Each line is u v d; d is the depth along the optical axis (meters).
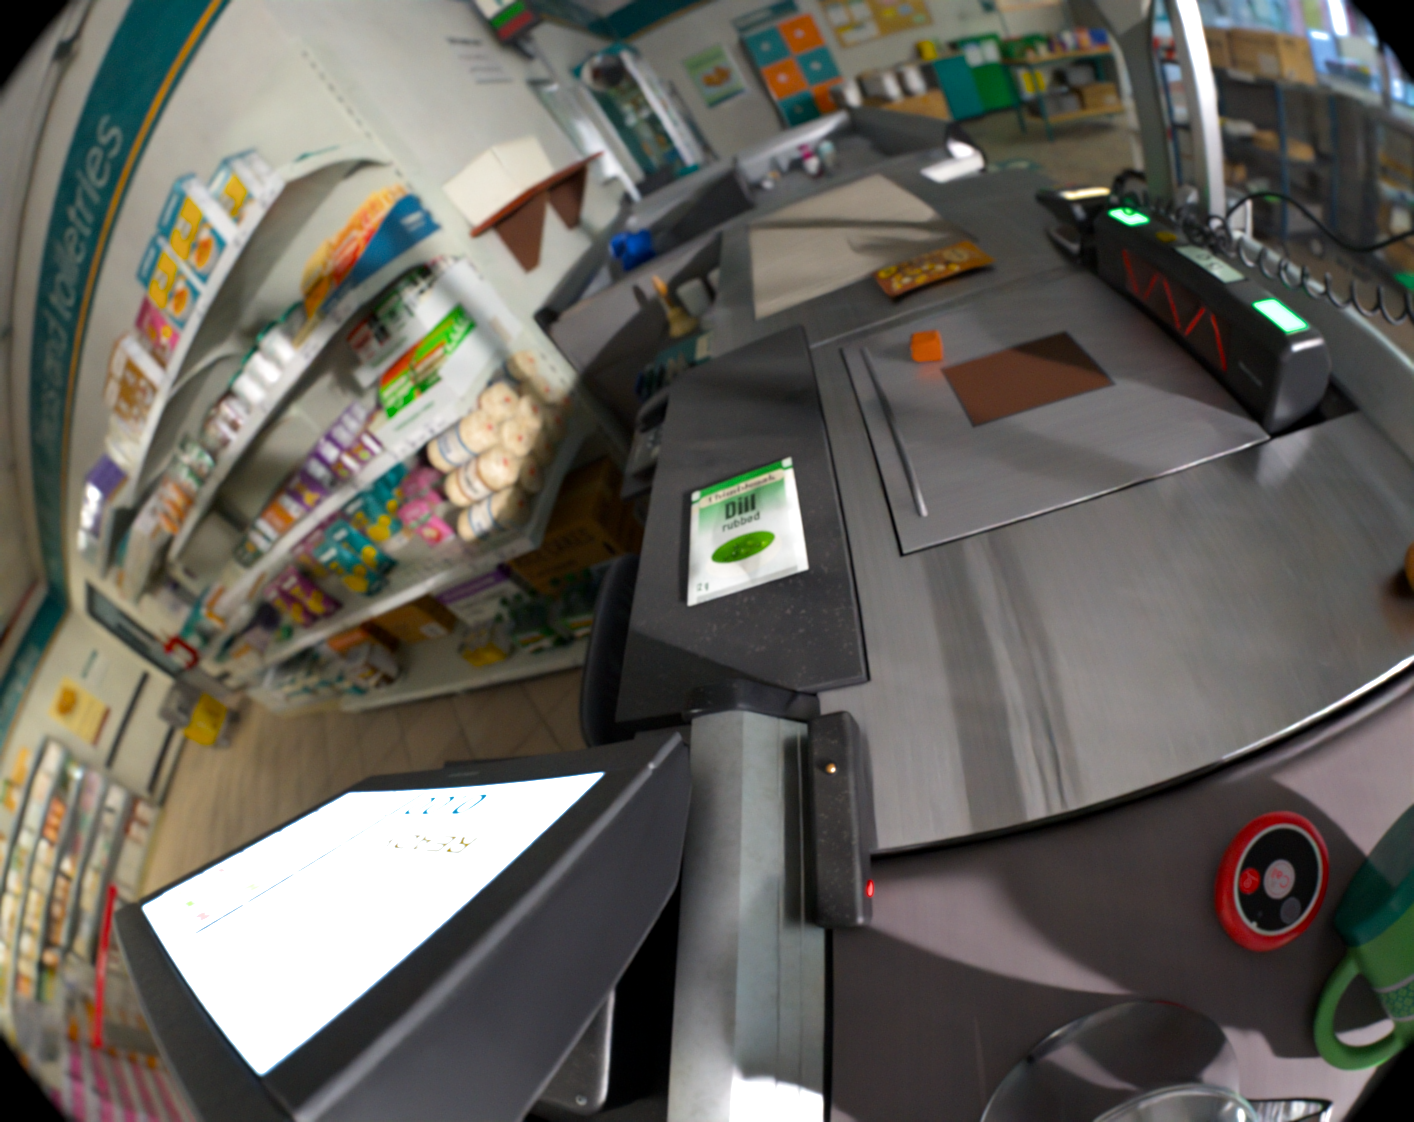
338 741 2.382
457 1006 0.099
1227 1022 0.096
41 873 1.855
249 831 2.380
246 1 0.461
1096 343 0.381
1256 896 0.117
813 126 1.835
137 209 0.818
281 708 2.762
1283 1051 0.064
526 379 1.424
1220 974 0.115
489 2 1.337
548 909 0.144
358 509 1.554
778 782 0.279
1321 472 0.202
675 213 2.195
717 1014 0.191
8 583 2.220
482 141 1.389
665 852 0.214
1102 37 2.178
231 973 0.099
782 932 0.225
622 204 2.509
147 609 3.015
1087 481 0.314
